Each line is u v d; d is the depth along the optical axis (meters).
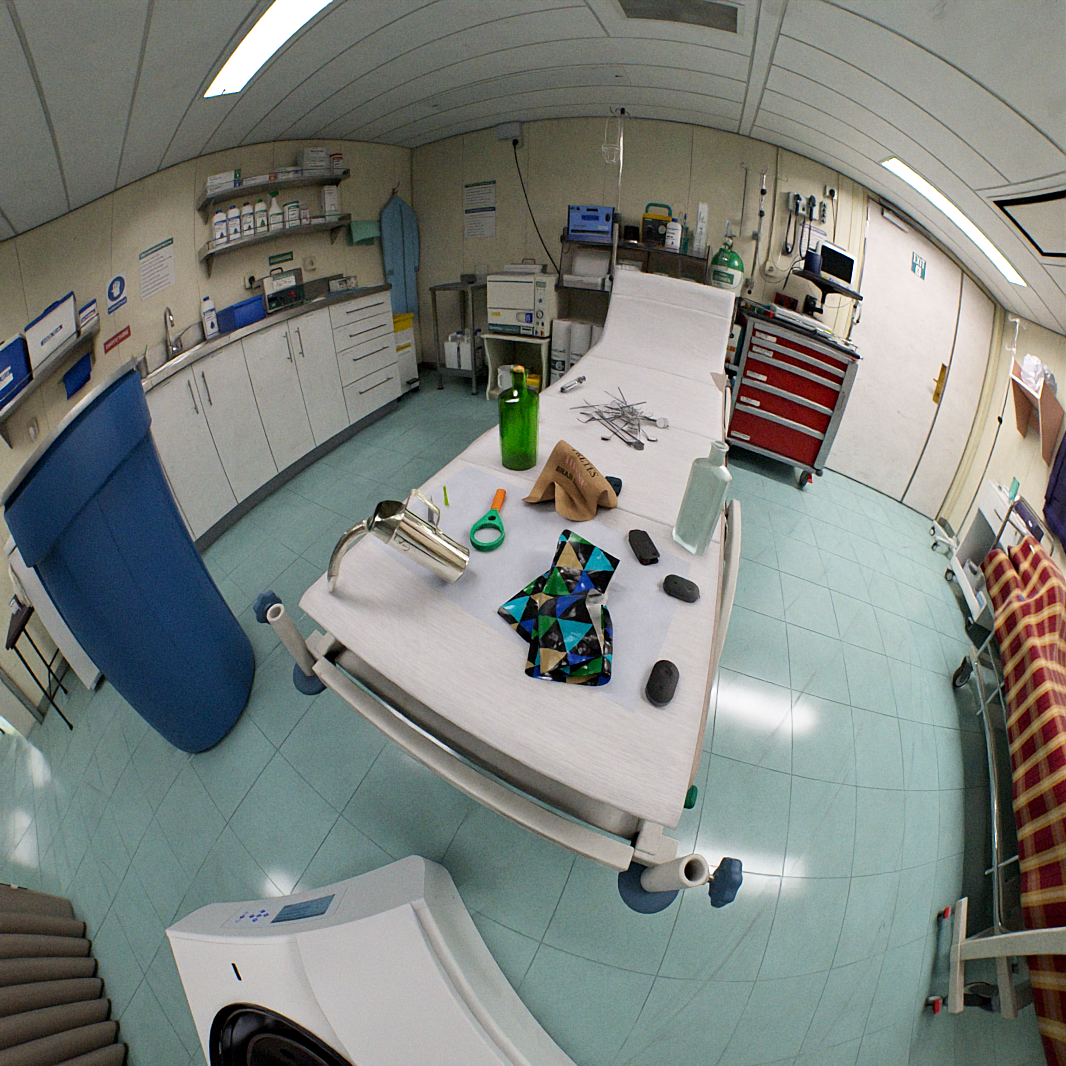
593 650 0.402
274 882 0.507
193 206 0.804
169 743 0.661
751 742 0.873
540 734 0.365
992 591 0.636
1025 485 0.641
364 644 0.436
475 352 2.582
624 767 0.338
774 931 0.455
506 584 0.527
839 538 1.602
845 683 0.974
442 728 0.494
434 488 0.704
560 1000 0.414
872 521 1.752
